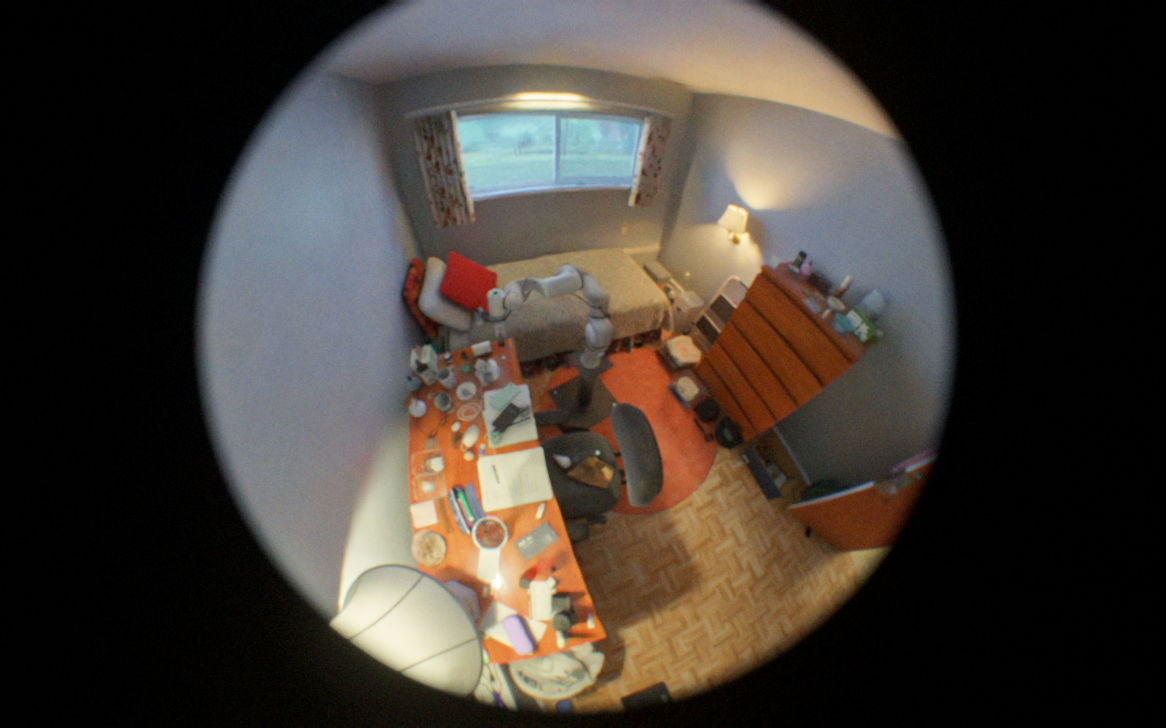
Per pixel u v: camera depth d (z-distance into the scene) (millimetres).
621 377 2109
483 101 1253
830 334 895
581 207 2278
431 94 1127
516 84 1280
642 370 2165
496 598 565
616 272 2323
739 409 1638
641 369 2173
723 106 1392
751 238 1681
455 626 290
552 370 2122
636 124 1826
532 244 2418
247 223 288
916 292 593
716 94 1386
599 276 2258
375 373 949
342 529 432
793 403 1168
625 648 755
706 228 2132
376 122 991
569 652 590
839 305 988
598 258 2484
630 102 1590
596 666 553
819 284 1112
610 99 1541
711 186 1894
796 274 1227
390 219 1318
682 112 1730
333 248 720
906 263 620
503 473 896
